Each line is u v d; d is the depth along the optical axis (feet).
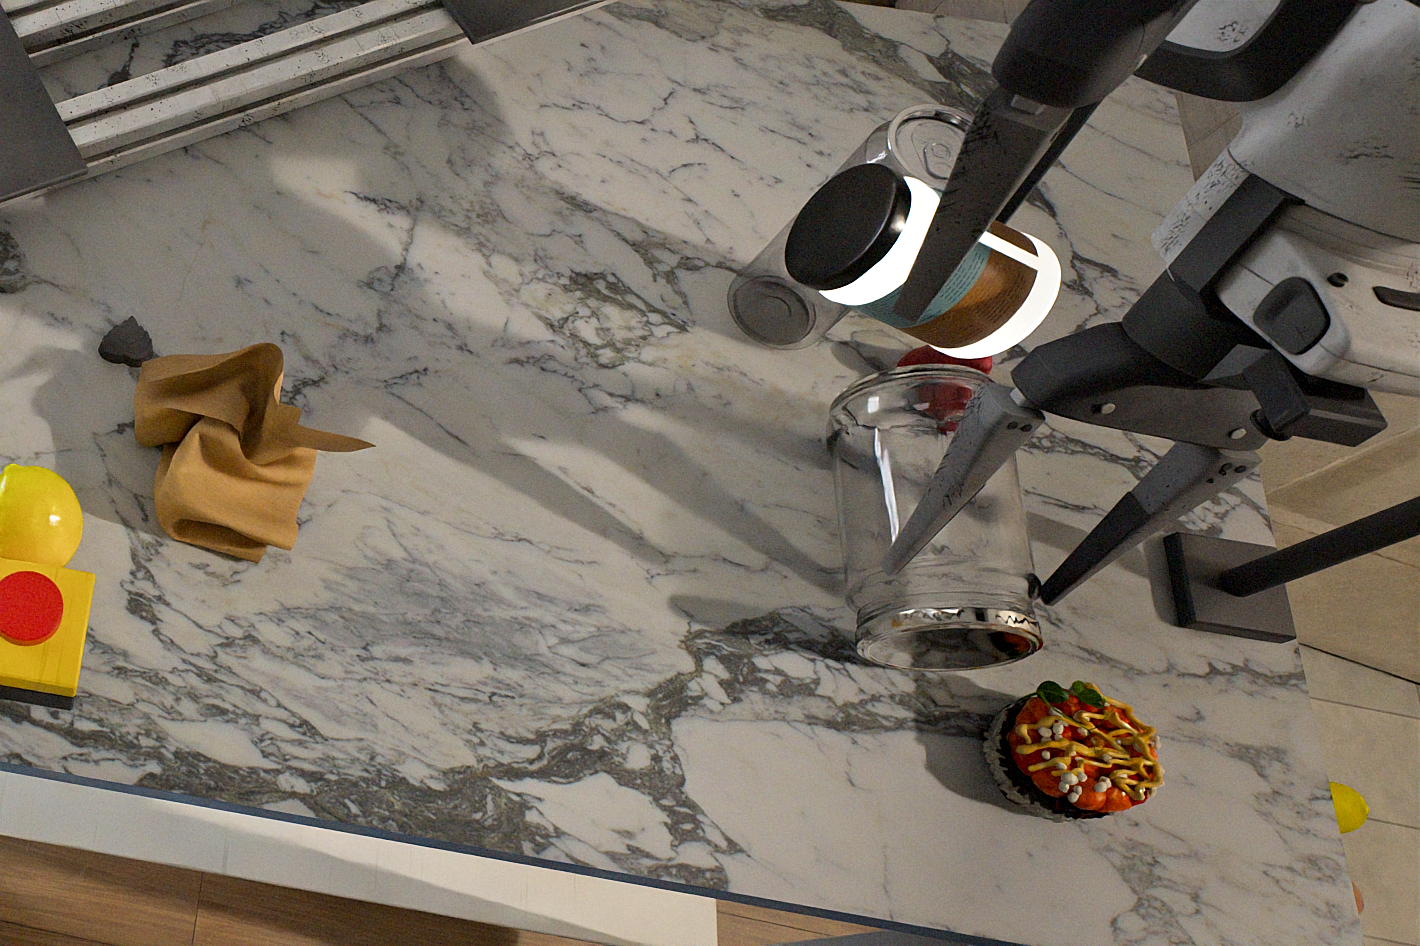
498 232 2.877
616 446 2.669
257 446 2.443
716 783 2.394
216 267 2.833
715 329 2.782
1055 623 2.525
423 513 2.604
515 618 2.518
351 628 2.507
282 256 2.846
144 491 2.618
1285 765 2.418
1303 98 1.722
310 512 2.603
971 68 3.076
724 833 2.358
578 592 2.541
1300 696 2.471
